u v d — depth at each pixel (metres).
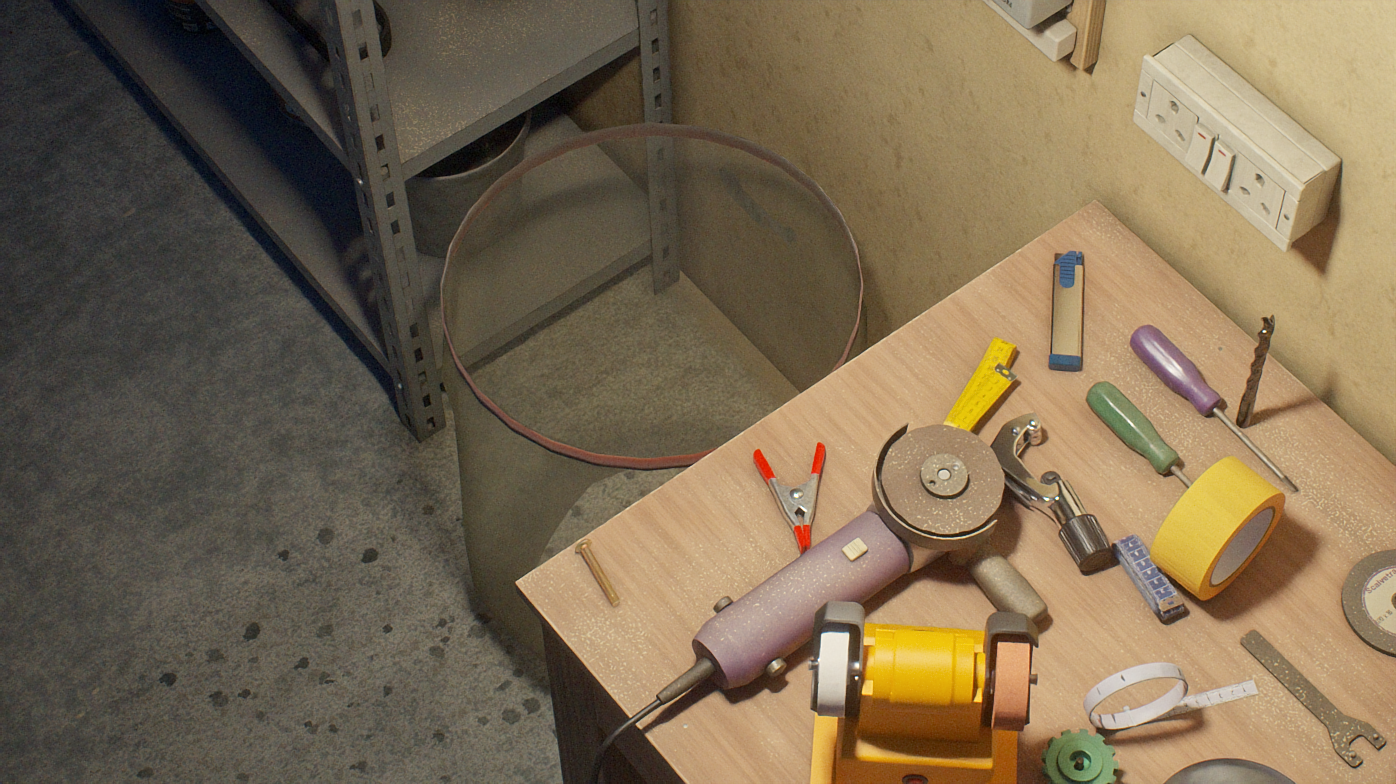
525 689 3.106
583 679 2.267
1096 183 2.489
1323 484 2.291
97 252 3.498
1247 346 2.379
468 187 3.212
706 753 2.140
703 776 2.128
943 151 2.705
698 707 2.165
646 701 2.168
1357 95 2.090
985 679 1.985
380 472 3.288
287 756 3.055
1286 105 2.175
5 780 3.039
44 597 3.184
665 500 2.285
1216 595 2.225
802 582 2.167
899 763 2.042
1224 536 2.142
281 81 2.995
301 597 3.182
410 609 3.171
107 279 3.471
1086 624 2.209
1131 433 2.296
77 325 3.427
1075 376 2.361
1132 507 2.278
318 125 2.959
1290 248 2.279
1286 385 2.354
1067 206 2.556
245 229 3.520
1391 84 2.047
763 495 2.287
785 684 2.177
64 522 3.247
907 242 2.882
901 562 2.199
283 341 3.410
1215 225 2.358
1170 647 2.196
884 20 2.663
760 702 2.167
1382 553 2.242
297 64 3.011
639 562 2.248
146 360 3.393
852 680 2.063
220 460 3.300
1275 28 2.132
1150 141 2.373
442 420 3.314
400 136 2.946
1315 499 2.282
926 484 2.186
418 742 3.065
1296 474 2.297
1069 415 2.336
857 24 2.714
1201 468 2.301
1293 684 2.171
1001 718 1.984
